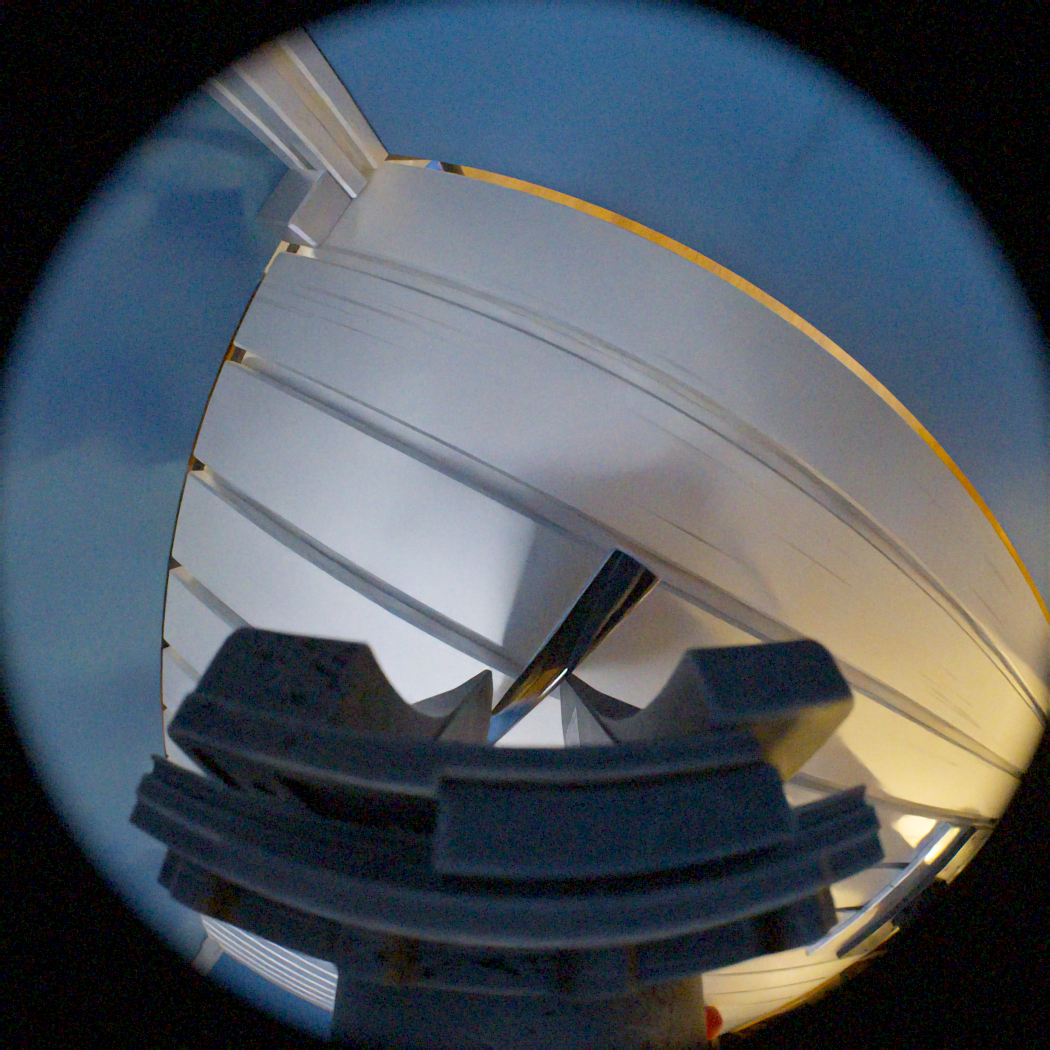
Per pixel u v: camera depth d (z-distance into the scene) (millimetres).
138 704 166
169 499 158
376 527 158
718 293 133
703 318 136
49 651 91
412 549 157
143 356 107
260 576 166
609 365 153
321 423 154
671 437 143
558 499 150
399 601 172
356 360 149
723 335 136
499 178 820
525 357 144
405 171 136
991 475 107
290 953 247
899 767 151
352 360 150
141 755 172
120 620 142
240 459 160
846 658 147
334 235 142
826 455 138
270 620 169
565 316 141
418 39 57
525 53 60
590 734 87
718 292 133
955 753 146
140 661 164
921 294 71
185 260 101
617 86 64
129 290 84
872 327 103
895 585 140
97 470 106
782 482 141
